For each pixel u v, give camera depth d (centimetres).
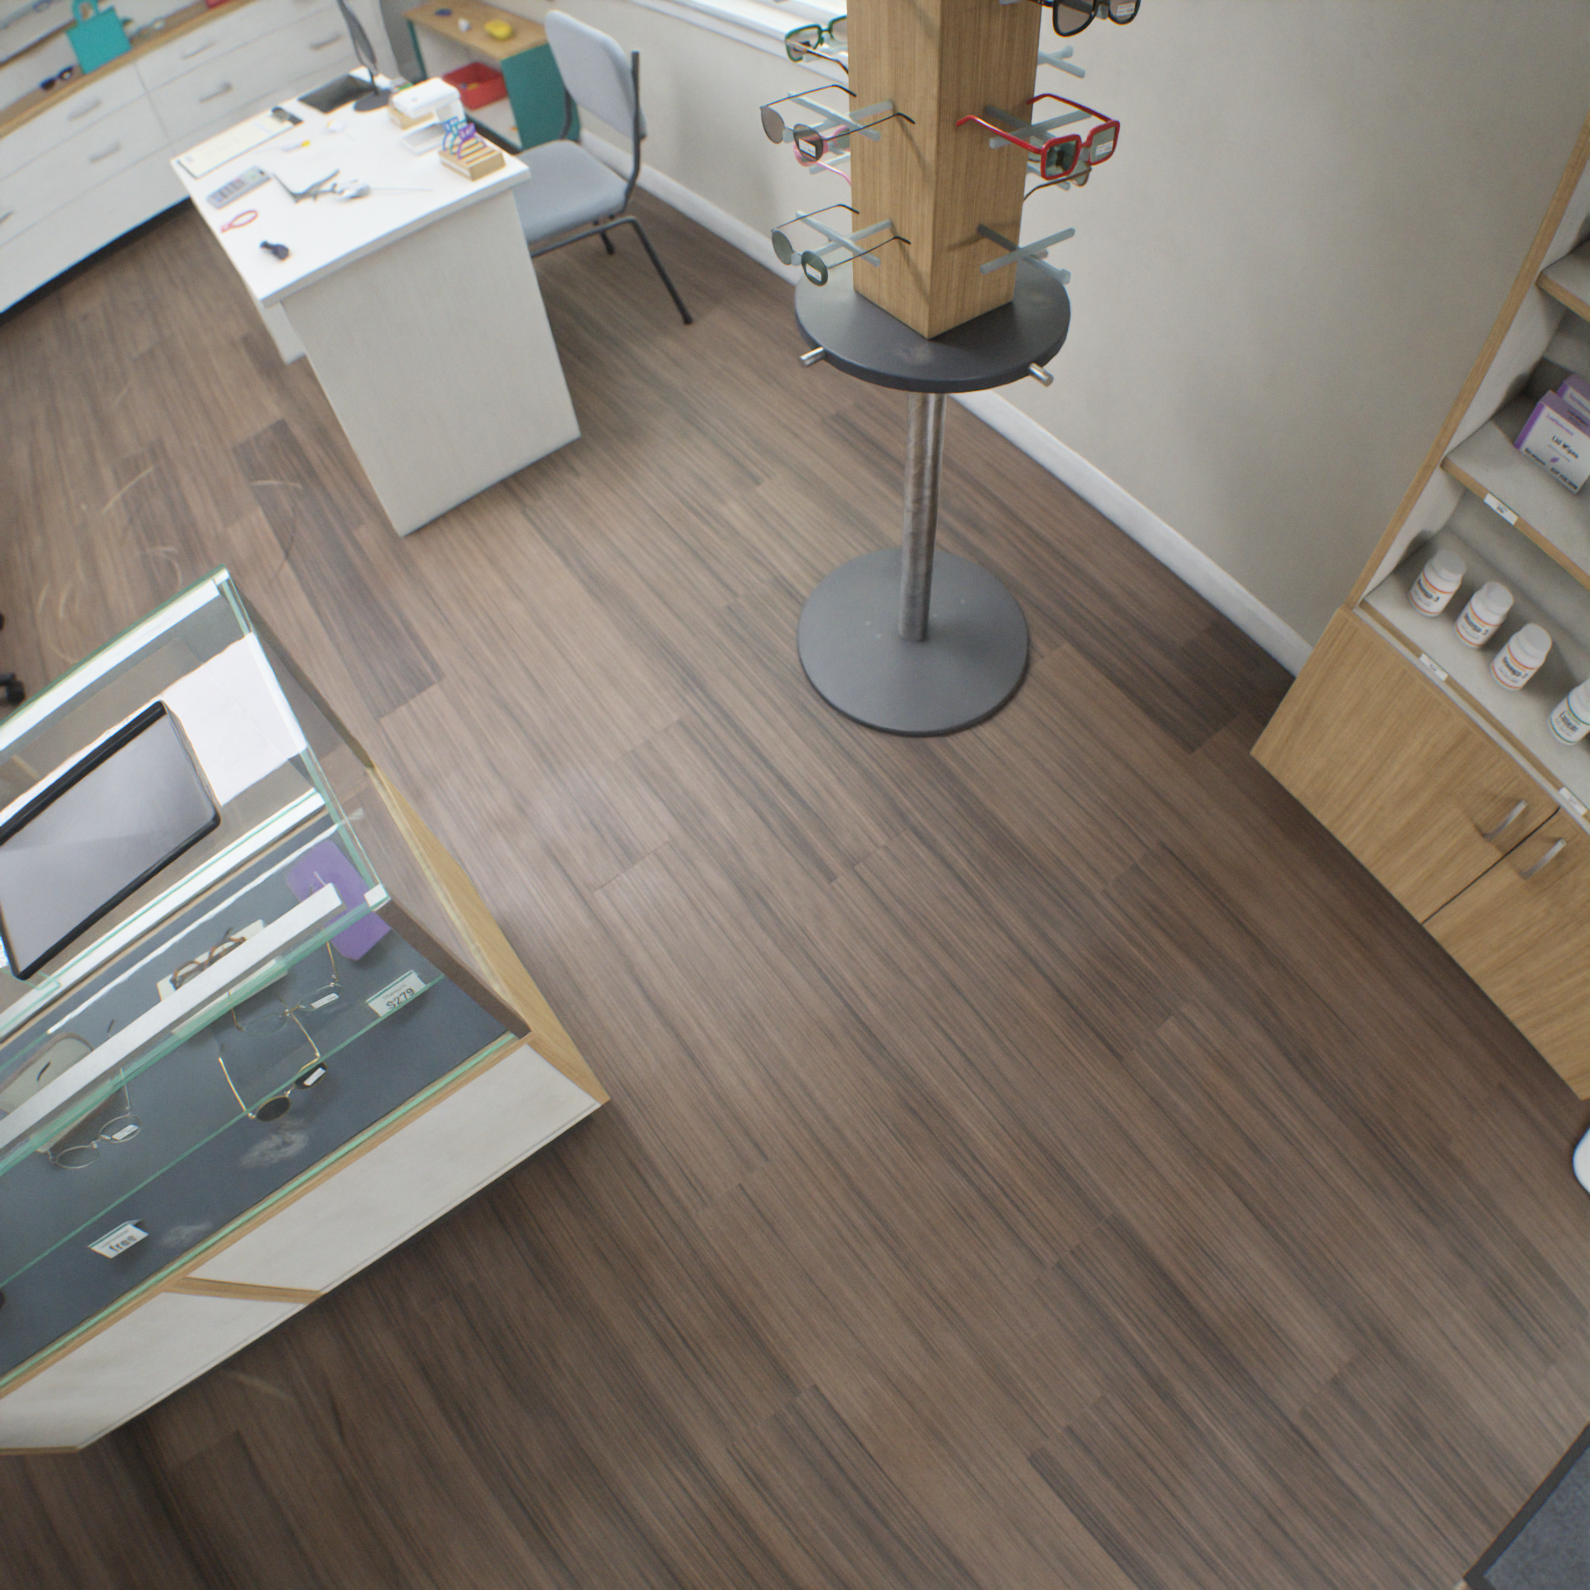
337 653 214.9
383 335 187.4
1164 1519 127.1
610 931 179.3
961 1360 141.9
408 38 361.2
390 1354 144.7
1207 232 151.0
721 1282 149.7
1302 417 159.2
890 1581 125.8
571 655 209.1
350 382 190.4
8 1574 118.9
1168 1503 128.3
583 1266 151.6
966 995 170.4
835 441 236.0
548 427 233.9
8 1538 122.8
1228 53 123.6
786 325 259.9
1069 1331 142.9
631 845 187.3
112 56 262.5
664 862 185.3
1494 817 132.9
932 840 184.6
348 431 198.8
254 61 301.0
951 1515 130.4
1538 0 79.3
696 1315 147.3
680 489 230.8
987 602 207.4
